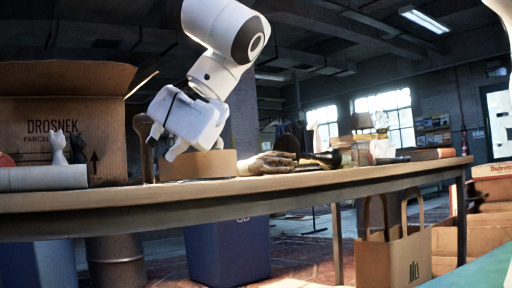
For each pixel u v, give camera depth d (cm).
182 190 52.9
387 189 88.0
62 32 440.5
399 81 845.4
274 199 66.9
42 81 67.4
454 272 43.0
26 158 68.8
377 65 893.5
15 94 67.6
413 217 474.0
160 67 852.1
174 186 52.3
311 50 793.3
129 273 251.9
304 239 416.4
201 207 58.1
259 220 264.3
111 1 492.5
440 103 761.2
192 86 72.7
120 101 82.6
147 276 287.6
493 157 661.9
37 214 43.0
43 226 43.3
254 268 258.4
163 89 76.1
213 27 61.4
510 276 31.3
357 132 969.9
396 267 104.0
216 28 61.3
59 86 71.3
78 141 69.9
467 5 505.1
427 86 785.6
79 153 70.5
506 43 617.8
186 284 261.8
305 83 1094.7
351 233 422.2
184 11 62.2
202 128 64.1
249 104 457.8
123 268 249.6
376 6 589.6
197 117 66.8
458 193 118.9
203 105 67.2
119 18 555.9
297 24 567.3
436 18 555.9
